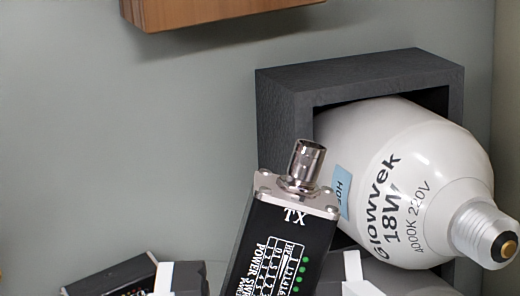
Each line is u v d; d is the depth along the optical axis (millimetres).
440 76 495
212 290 532
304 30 499
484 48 566
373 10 516
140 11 409
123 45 450
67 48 435
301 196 265
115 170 473
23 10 417
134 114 467
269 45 492
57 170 456
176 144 486
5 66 422
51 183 457
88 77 447
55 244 471
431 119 452
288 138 471
